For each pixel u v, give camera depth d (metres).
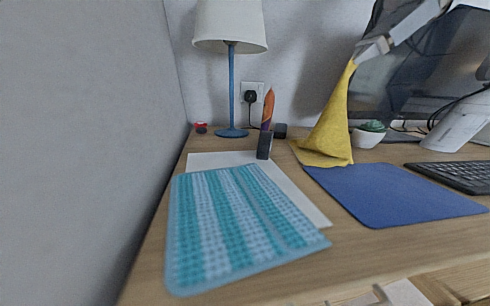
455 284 0.373
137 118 0.224
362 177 0.319
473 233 0.206
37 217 0.093
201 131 0.533
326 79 0.629
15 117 0.087
